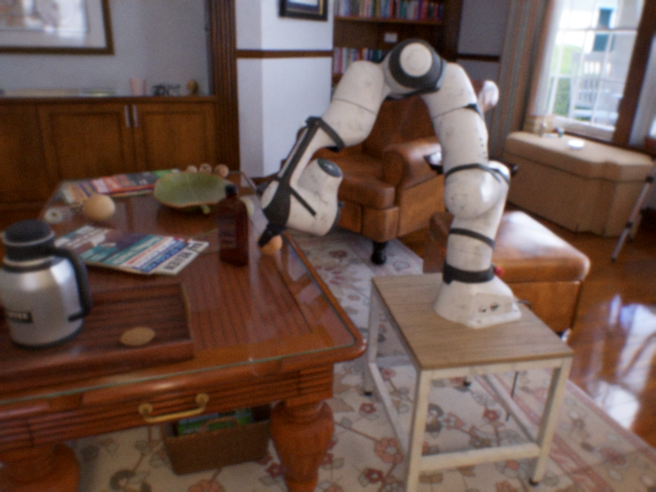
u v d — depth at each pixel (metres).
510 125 4.221
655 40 3.091
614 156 3.069
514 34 4.045
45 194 2.855
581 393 1.672
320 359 0.952
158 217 1.673
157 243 1.375
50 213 1.549
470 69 4.927
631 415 1.584
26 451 0.909
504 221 1.946
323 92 4.202
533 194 3.475
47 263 0.898
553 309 1.741
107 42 2.968
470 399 1.627
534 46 3.867
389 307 1.322
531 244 1.749
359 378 1.712
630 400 1.653
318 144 1.104
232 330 1.042
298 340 1.011
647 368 1.825
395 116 2.988
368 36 5.038
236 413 1.491
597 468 1.370
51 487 0.930
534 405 1.609
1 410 0.786
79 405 0.824
